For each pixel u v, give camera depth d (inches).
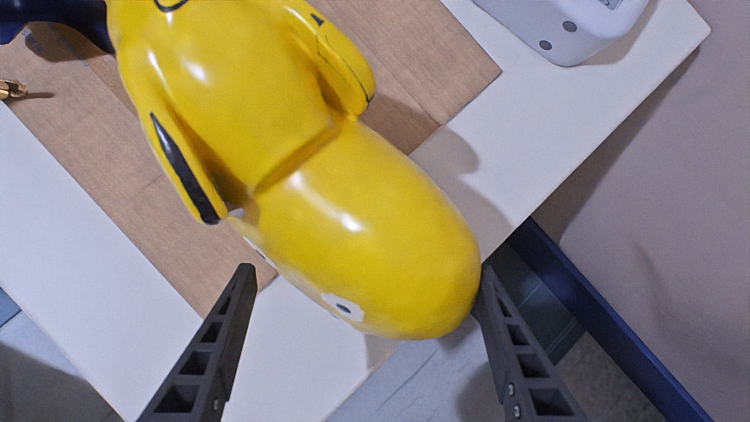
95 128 10.02
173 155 4.69
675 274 22.78
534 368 5.54
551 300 33.24
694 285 22.30
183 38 4.70
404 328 5.91
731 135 15.76
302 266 5.84
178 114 4.90
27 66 9.96
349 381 10.39
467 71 11.56
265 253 6.45
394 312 5.68
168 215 10.05
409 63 11.34
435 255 5.48
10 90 9.85
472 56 11.63
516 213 11.50
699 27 13.01
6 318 27.70
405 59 11.34
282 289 10.40
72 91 10.04
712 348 24.62
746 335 21.97
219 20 4.77
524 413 4.85
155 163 10.13
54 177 9.93
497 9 11.62
